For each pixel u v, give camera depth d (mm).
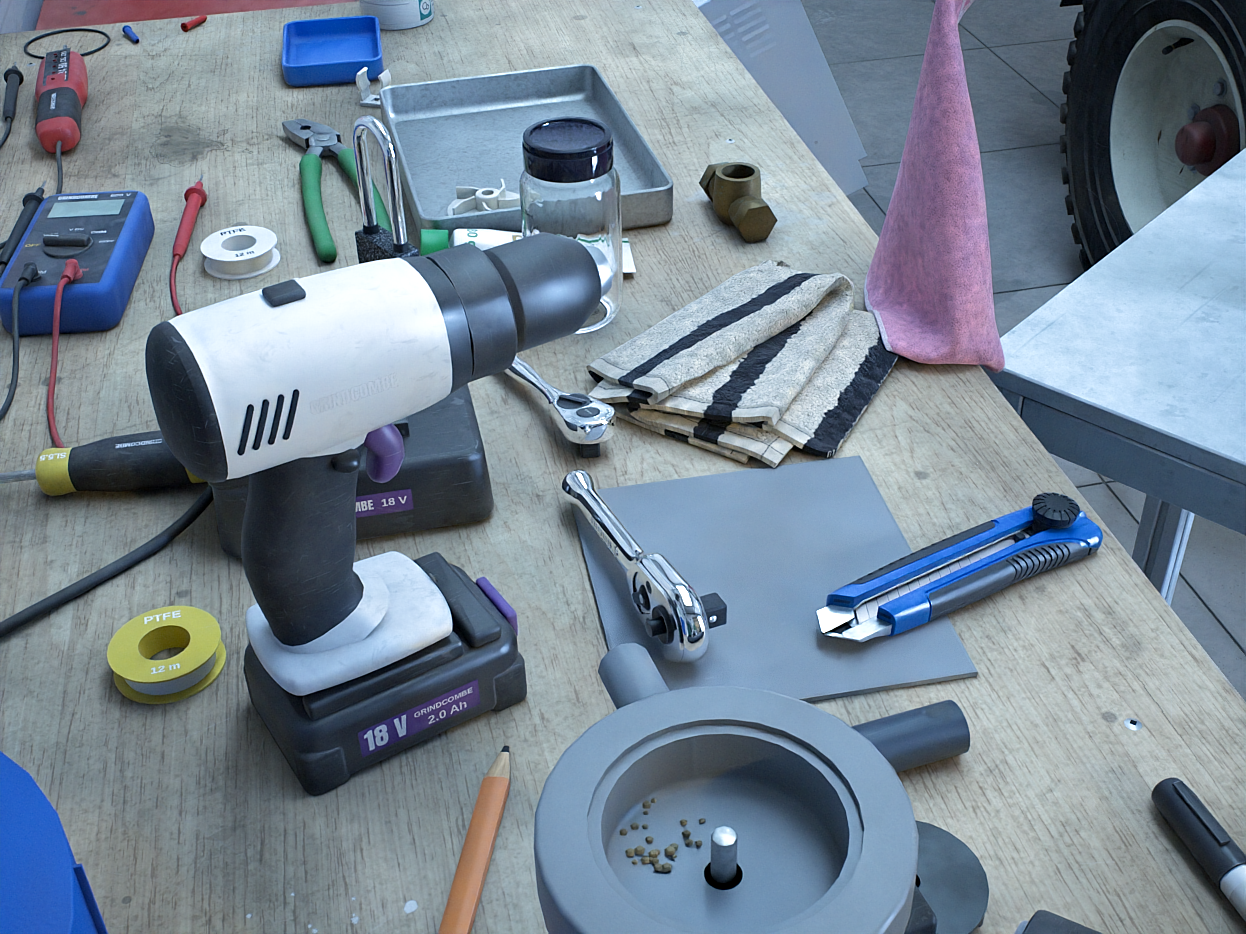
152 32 1447
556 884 414
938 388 909
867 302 985
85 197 1071
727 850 434
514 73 1261
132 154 1214
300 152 1211
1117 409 957
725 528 795
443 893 610
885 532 790
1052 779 653
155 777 664
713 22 2497
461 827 637
